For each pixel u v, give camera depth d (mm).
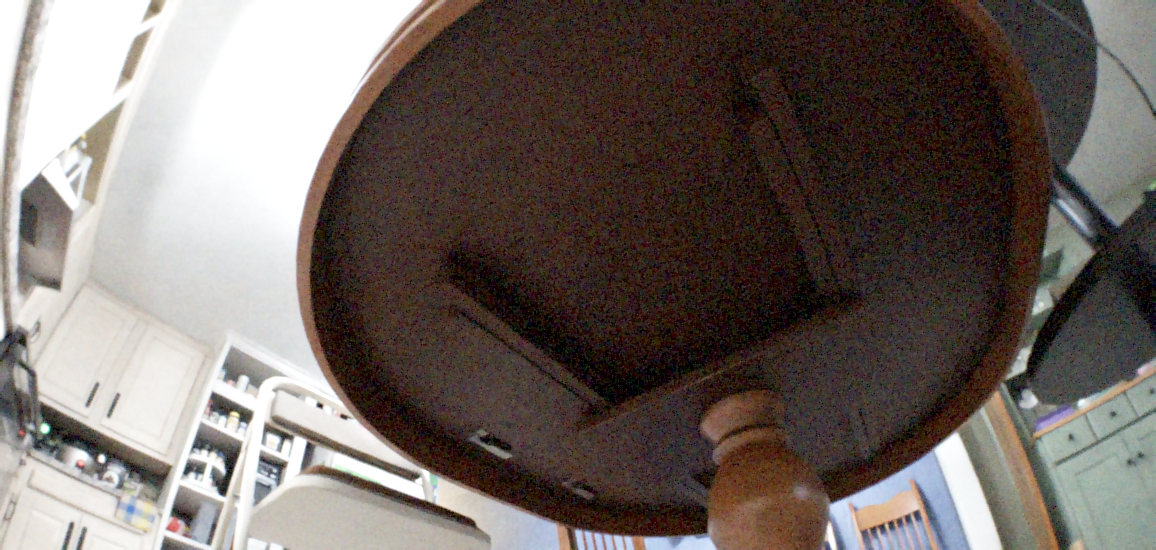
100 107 1213
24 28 332
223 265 2295
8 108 415
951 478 1896
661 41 428
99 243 2018
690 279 715
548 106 492
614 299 749
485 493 1157
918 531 2119
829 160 534
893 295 734
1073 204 505
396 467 1021
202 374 2765
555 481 1294
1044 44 506
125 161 1668
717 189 583
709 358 876
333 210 588
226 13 1265
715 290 734
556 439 1105
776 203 596
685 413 860
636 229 639
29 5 308
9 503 1313
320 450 3002
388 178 557
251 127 1688
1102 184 1668
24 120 463
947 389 997
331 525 701
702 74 456
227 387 2604
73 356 2022
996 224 582
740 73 446
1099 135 1426
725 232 641
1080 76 525
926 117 460
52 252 1322
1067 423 1470
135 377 2344
